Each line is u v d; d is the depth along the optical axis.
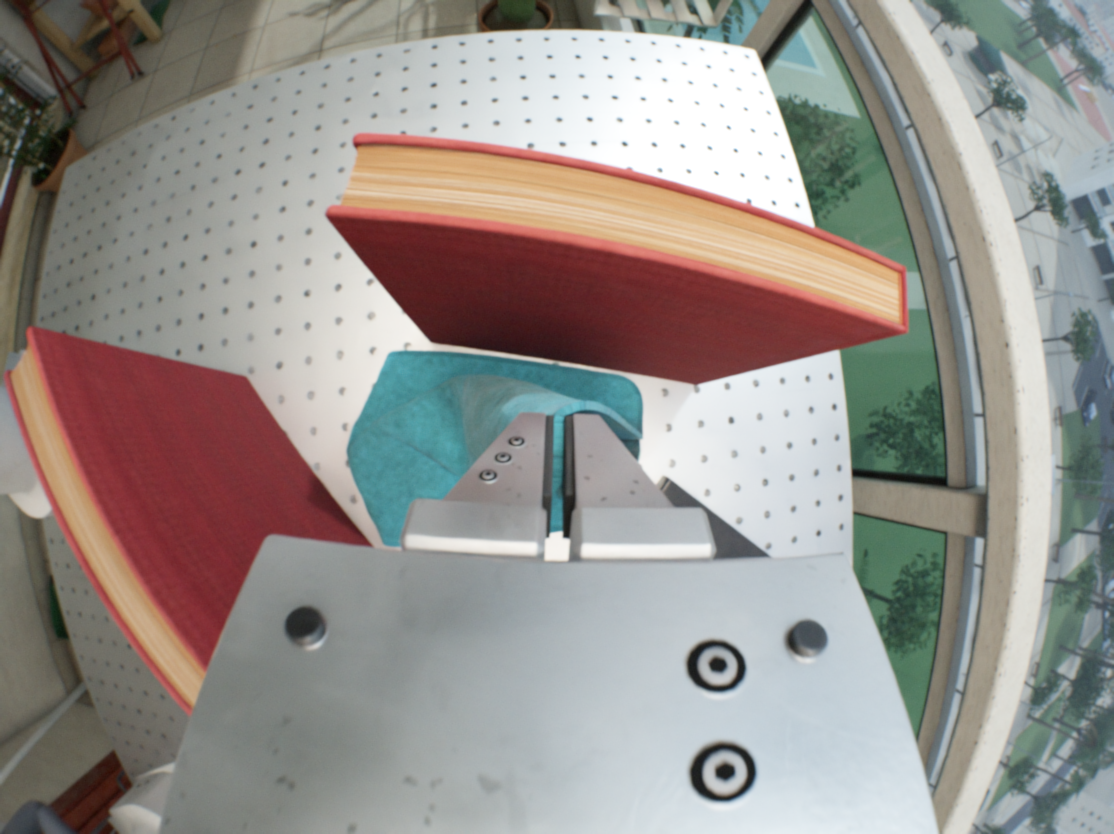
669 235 0.131
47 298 0.279
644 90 0.346
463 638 0.058
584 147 0.339
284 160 0.313
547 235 0.124
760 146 0.356
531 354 0.317
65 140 0.774
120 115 0.964
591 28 1.033
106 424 0.131
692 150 0.349
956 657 0.320
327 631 0.057
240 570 0.164
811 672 0.054
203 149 0.304
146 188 0.296
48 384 0.105
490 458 0.102
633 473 0.100
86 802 0.443
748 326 0.173
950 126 0.244
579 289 0.164
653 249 0.129
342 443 0.316
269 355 0.311
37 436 0.105
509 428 0.111
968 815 0.239
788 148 0.360
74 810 0.390
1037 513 0.242
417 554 0.069
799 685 0.052
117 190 0.291
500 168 0.126
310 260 0.321
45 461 0.106
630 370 0.323
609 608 0.063
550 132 0.337
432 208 0.124
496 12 0.978
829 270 0.136
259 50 1.032
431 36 1.094
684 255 0.130
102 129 0.953
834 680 0.052
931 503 0.358
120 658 0.283
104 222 0.290
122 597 0.109
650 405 0.339
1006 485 0.257
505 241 0.129
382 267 0.163
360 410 0.318
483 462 0.100
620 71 0.345
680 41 0.353
